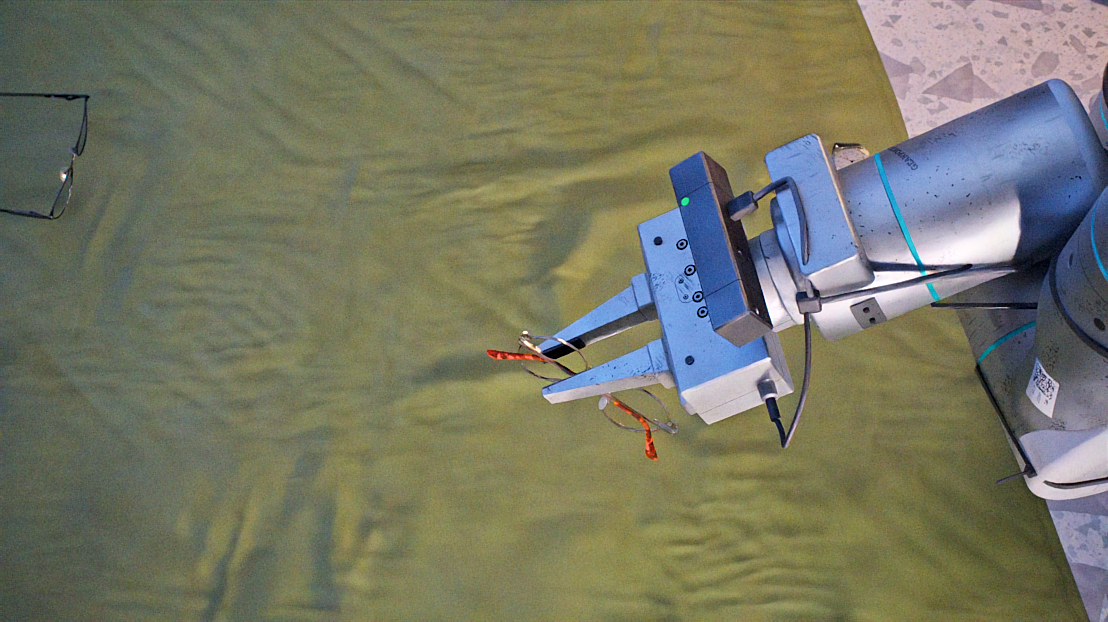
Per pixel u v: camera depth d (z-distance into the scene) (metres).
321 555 1.102
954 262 0.897
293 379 1.185
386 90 1.350
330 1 1.409
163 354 1.198
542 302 1.224
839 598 1.087
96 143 1.315
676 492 1.133
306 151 1.311
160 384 1.182
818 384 1.185
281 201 1.281
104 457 1.147
